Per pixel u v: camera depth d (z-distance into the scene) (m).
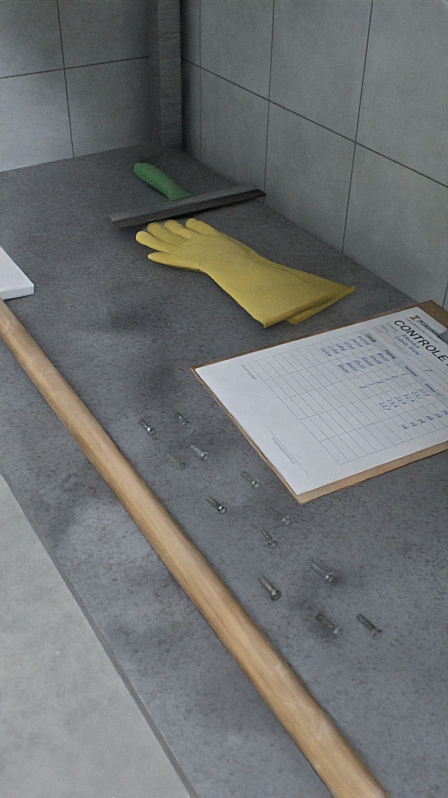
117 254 1.058
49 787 0.766
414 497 0.704
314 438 0.758
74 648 0.887
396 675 0.563
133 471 0.690
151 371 0.849
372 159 1.021
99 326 0.918
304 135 1.125
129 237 1.098
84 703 0.836
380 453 0.742
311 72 1.068
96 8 1.259
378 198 1.035
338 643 0.583
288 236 1.108
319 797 0.494
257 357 0.863
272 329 0.918
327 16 1.007
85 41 1.278
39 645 0.892
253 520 0.679
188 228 1.104
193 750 0.517
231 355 0.870
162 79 1.309
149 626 0.592
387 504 0.697
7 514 1.050
